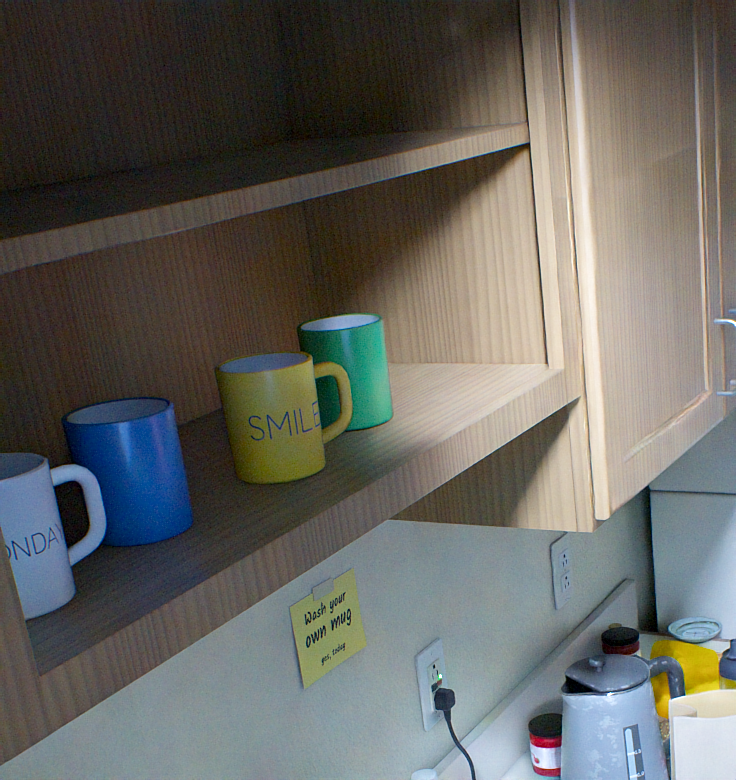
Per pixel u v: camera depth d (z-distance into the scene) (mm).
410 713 1886
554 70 1377
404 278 1533
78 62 1242
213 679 1495
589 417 1523
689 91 1677
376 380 1299
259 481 1167
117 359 1313
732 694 1652
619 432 1561
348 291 1571
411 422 1318
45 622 916
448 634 1963
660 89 1593
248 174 1116
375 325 1285
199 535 1058
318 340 1274
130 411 1082
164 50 1338
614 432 1548
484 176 1445
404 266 1527
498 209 1452
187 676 1456
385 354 1308
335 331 1267
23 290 1206
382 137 1412
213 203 971
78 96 1245
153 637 920
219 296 1438
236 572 993
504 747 2115
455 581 1967
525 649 2198
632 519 2565
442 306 1525
